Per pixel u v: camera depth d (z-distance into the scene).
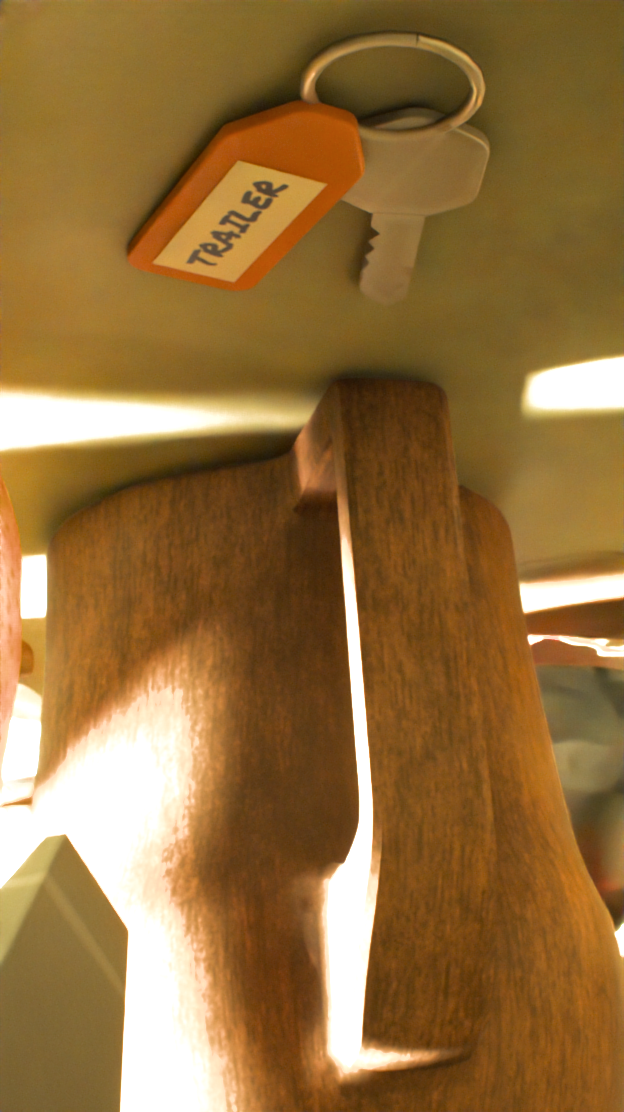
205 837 0.323
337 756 0.329
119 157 0.249
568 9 0.220
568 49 0.229
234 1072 0.300
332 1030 0.299
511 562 0.385
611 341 0.316
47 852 0.110
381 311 0.301
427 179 0.253
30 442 0.347
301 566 0.346
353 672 0.301
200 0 0.215
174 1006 0.306
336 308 0.299
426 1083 0.300
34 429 0.341
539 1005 0.315
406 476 0.312
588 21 0.223
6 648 0.248
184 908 0.313
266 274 0.286
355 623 0.301
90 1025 0.109
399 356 0.318
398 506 0.310
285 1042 0.300
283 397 0.333
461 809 0.292
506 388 0.334
